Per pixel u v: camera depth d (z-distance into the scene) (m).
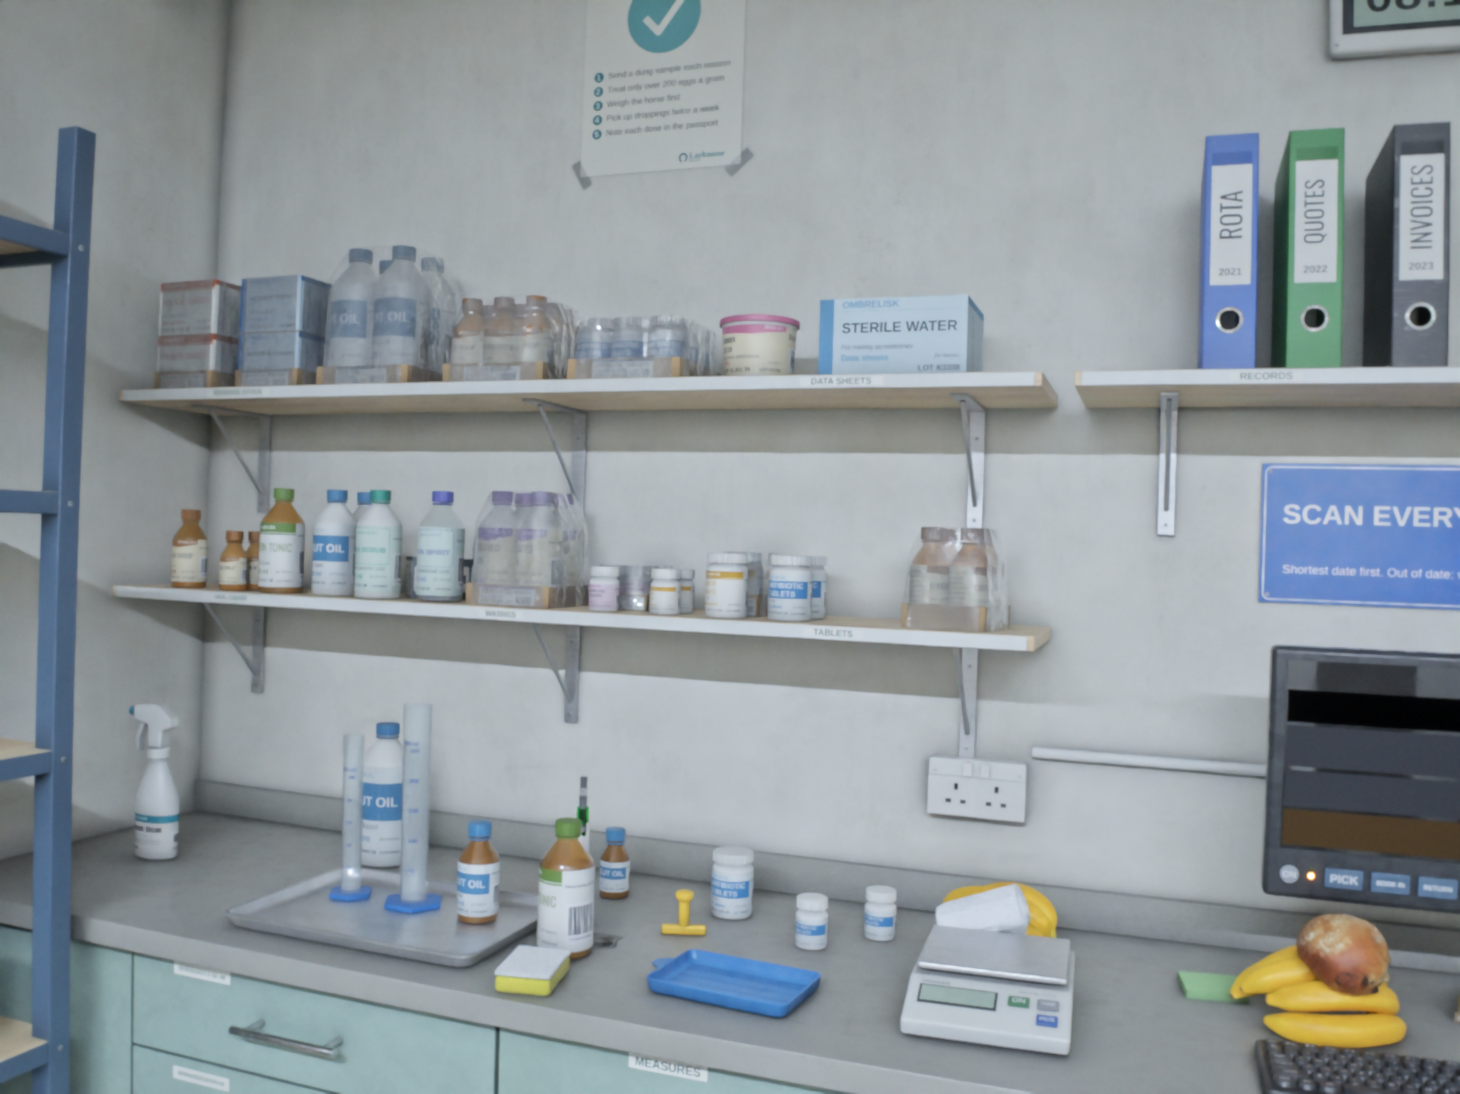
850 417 1.953
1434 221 1.446
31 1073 1.779
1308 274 1.495
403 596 2.119
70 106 2.055
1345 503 1.699
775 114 2.002
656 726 2.061
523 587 1.906
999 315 1.873
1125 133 1.812
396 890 1.886
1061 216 1.843
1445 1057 1.346
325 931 1.621
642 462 2.076
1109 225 1.818
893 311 1.697
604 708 2.095
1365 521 1.690
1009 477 1.865
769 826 1.990
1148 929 1.769
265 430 2.344
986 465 1.878
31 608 2.020
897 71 1.933
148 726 2.030
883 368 1.702
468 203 2.202
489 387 1.891
